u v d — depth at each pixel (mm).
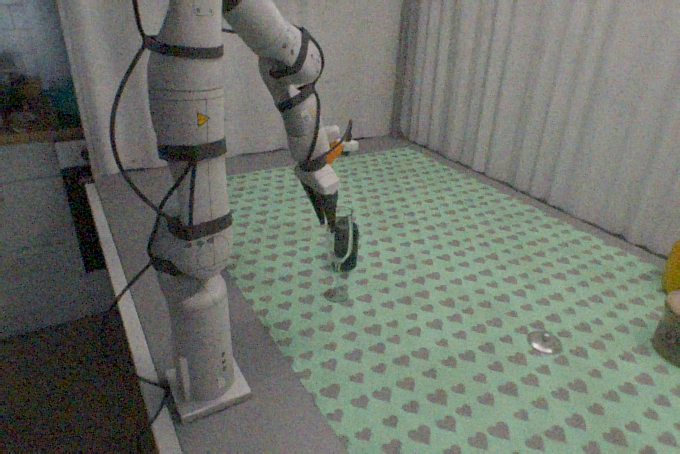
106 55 1563
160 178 1685
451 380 886
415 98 2115
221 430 771
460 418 810
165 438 758
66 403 1795
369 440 764
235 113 1860
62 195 1913
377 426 789
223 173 656
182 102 575
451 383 880
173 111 579
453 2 1824
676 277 1108
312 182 910
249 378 872
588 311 1092
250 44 718
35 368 1944
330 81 1999
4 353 2011
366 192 1644
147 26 1573
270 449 744
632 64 1309
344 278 1171
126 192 1569
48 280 2023
